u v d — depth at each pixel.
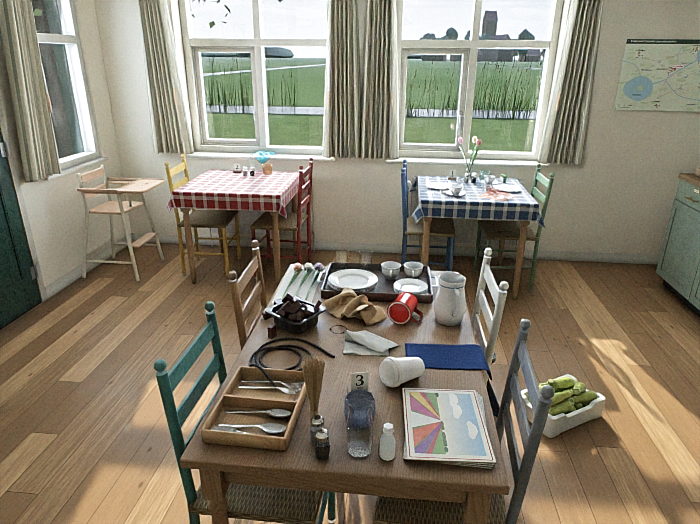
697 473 2.241
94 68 4.227
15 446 2.357
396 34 3.963
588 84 3.928
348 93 4.141
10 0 3.098
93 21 4.185
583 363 3.042
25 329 3.358
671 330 3.423
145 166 4.661
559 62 3.924
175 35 4.231
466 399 1.464
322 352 1.727
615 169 4.263
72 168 3.975
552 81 4.191
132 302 3.738
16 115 3.296
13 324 3.419
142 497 2.092
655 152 4.183
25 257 3.543
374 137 4.288
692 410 2.643
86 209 3.927
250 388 1.527
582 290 4.003
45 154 3.561
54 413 2.576
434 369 1.639
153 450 2.341
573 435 2.460
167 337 3.279
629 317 3.590
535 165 4.287
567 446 2.389
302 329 1.832
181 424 1.458
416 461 1.265
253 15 4.245
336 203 4.612
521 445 2.393
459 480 1.209
